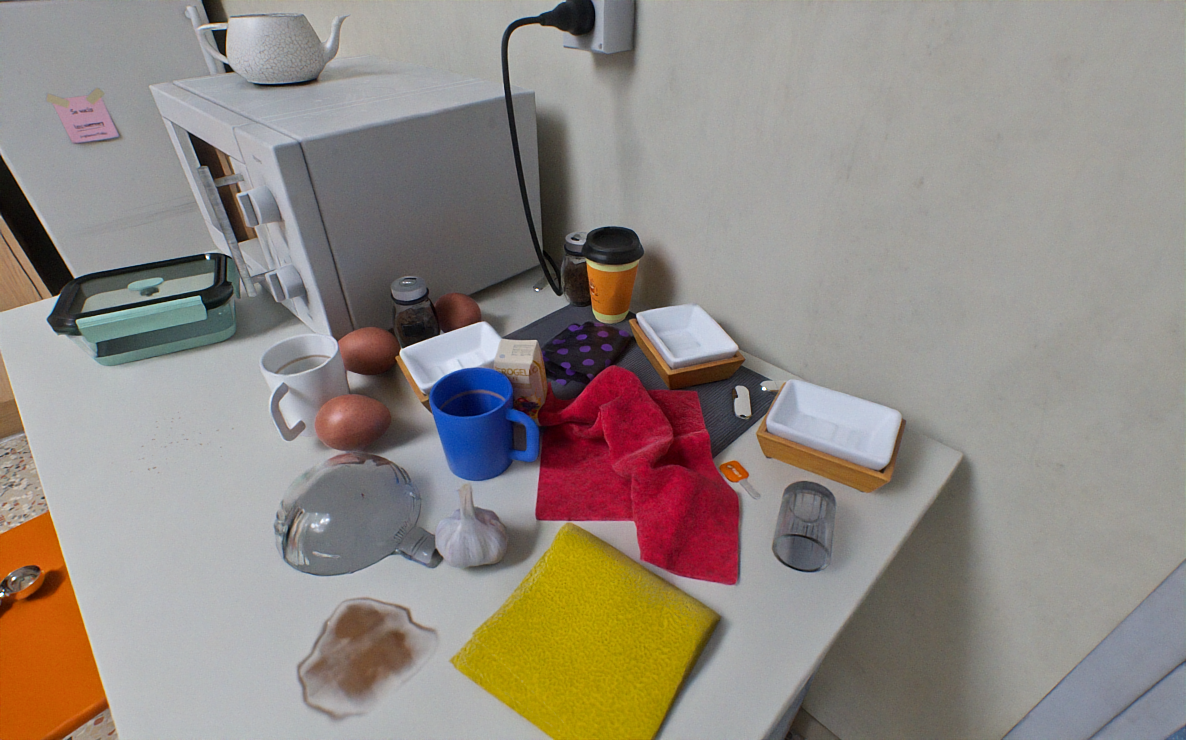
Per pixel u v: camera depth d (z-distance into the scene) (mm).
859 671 890
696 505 522
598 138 808
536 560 507
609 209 852
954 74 490
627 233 769
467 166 761
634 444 573
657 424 585
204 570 504
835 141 583
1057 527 588
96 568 508
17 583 813
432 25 964
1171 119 412
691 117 688
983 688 738
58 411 679
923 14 488
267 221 660
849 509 547
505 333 799
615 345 740
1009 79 466
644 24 680
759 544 517
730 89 639
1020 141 478
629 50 710
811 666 431
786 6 562
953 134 509
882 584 784
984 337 561
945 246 551
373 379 720
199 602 480
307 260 669
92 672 724
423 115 690
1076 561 589
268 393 700
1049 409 547
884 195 571
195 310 734
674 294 831
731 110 648
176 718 408
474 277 850
